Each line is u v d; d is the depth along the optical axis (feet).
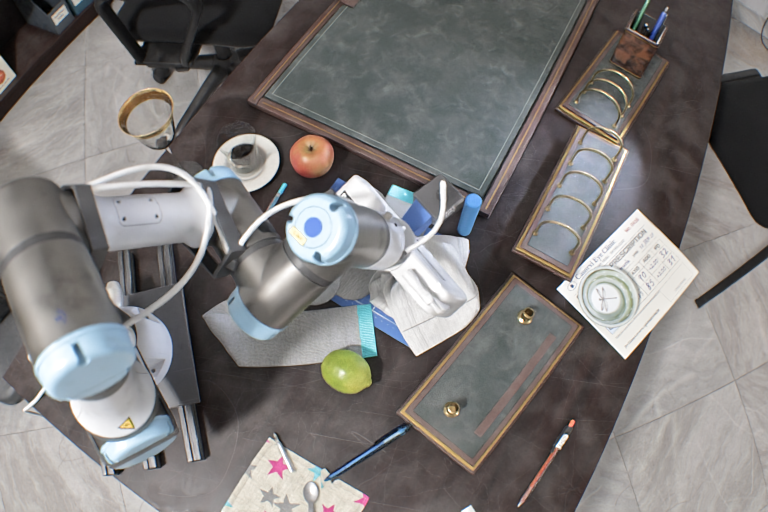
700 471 4.412
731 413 4.624
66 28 6.430
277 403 2.433
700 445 4.519
